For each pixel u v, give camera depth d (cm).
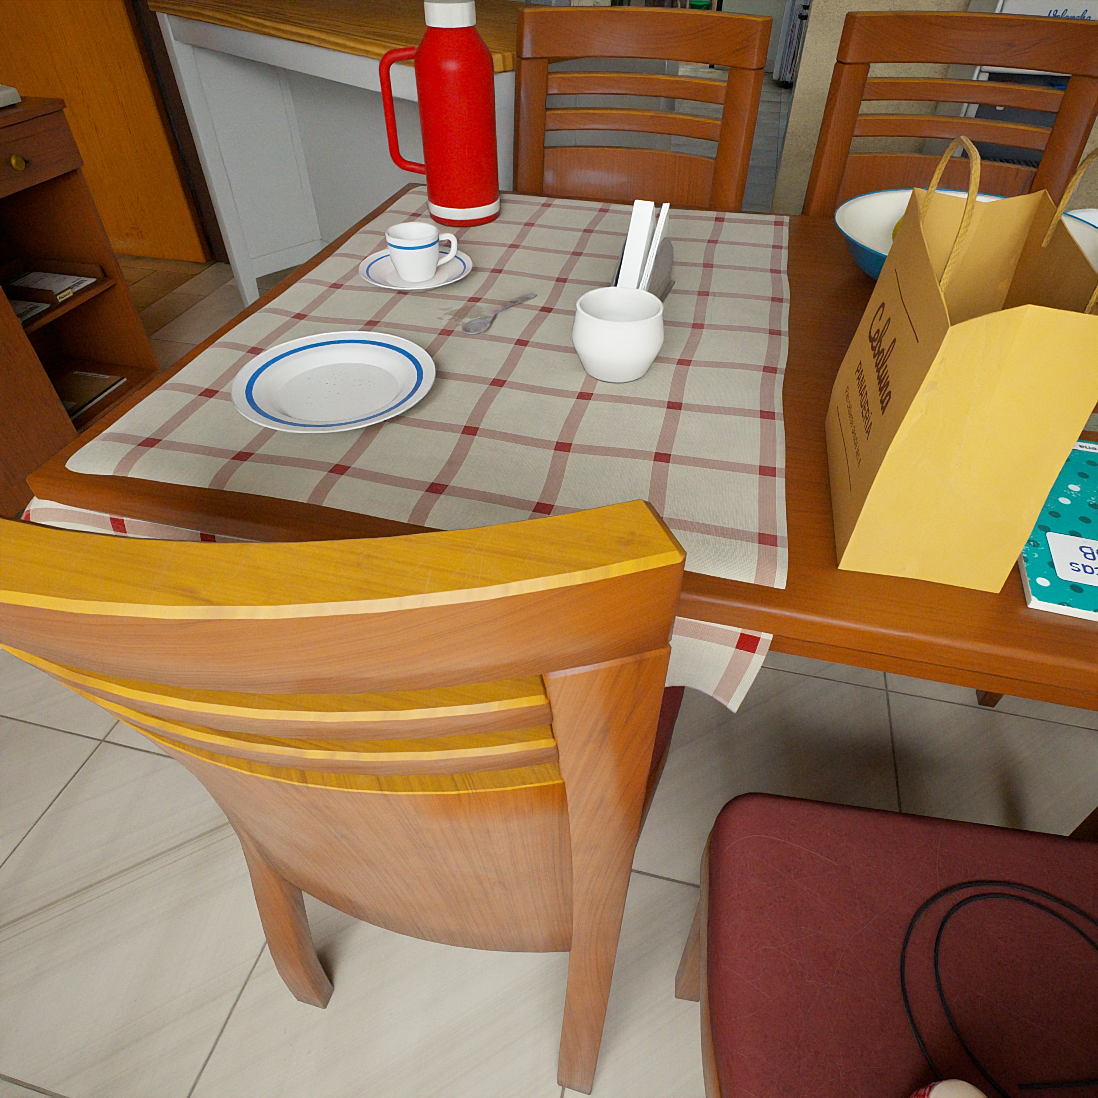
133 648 22.4
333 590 20.5
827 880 62.3
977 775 123.8
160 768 123.9
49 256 188.7
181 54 189.9
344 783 37.4
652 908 107.5
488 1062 93.3
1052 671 47.5
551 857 49.8
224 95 202.1
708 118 120.5
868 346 56.1
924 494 47.8
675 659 55.4
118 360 206.9
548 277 91.5
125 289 190.2
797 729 130.4
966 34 115.9
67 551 21.6
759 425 66.5
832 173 125.4
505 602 21.1
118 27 234.4
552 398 70.0
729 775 123.6
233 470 60.7
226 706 28.0
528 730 33.2
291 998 98.5
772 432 65.7
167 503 58.3
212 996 98.6
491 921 62.8
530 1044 94.8
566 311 84.3
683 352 77.1
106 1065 92.8
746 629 51.8
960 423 44.7
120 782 121.9
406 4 174.7
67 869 111.2
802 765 125.0
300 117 216.5
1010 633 48.5
